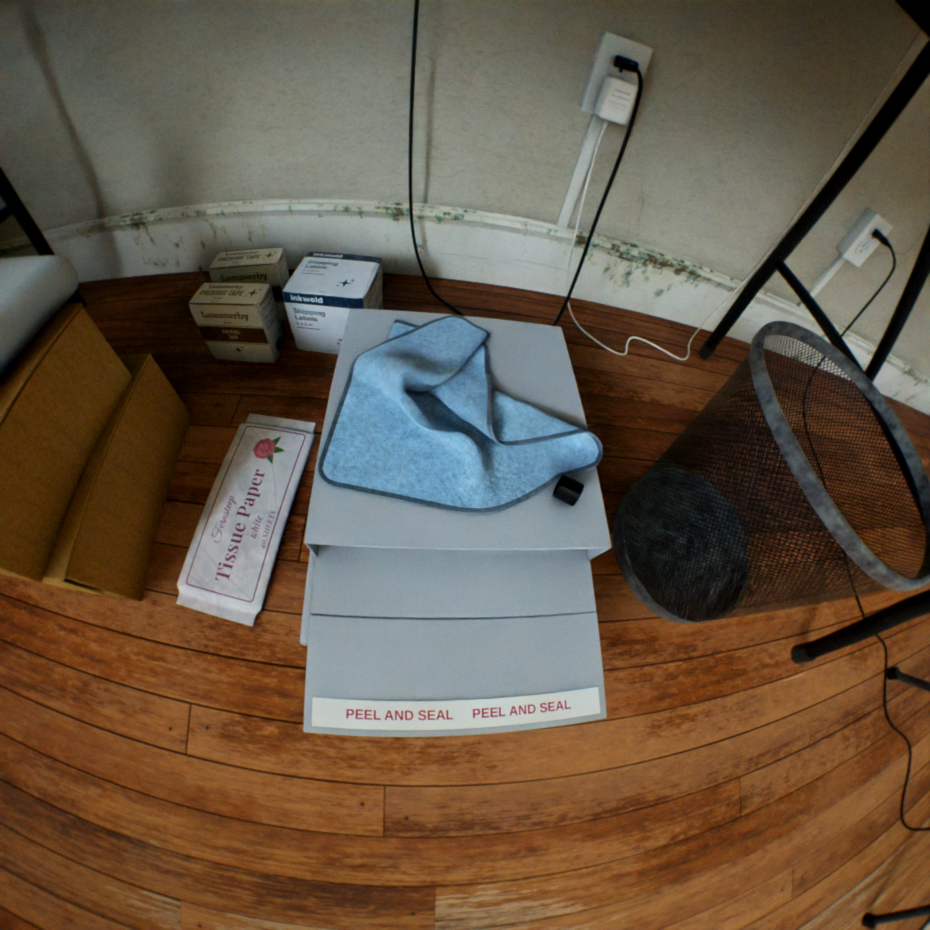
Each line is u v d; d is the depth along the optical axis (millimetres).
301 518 419
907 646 416
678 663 387
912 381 761
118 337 514
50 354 215
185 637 332
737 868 253
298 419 482
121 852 198
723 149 412
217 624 346
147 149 399
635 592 419
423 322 417
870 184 369
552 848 275
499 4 284
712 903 231
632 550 450
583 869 263
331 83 371
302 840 254
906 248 441
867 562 159
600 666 303
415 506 309
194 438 446
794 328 273
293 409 489
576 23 296
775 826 278
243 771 278
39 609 299
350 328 399
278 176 490
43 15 163
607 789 311
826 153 358
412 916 226
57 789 209
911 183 331
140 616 330
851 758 318
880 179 353
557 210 555
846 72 239
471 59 351
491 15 297
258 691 321
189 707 298
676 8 252
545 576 340
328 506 298
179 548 376
